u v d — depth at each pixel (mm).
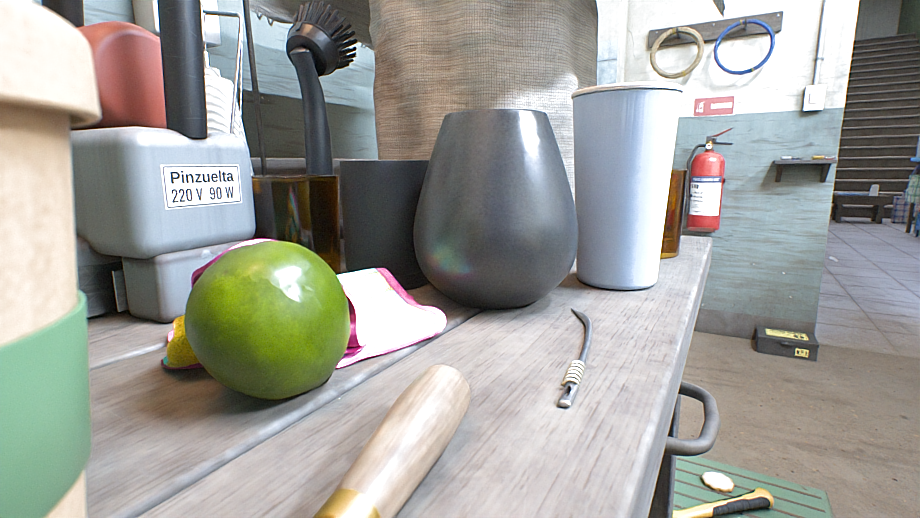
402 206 397
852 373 2183
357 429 198
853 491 1410
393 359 273
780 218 2450
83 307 92
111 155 309
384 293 343
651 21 2603
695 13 2496
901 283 3754
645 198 388
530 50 458
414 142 490
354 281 343
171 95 330
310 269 212
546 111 478
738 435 1696
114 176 311
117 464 178
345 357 264
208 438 193
